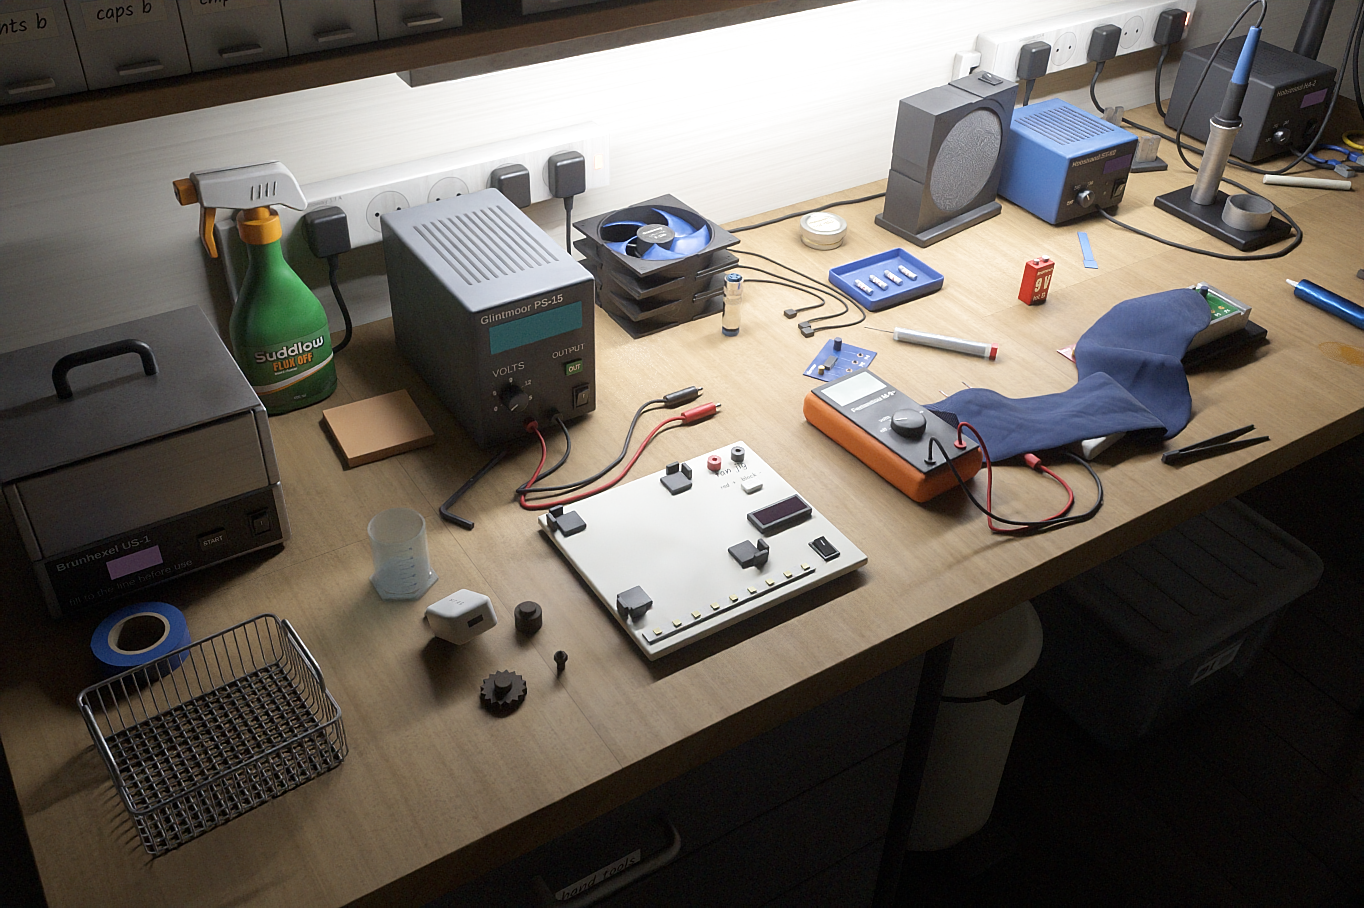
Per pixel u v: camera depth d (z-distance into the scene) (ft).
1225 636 6.013
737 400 3.845
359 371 3.896
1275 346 4.188
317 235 3.652
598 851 2.957
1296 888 5.829
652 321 4.139
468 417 3.588
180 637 2.926
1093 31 5.111
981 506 3.390
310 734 2.613
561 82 4.040
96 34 2.676
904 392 3.908
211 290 3.769
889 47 4.728
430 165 3.864
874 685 3.259
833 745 3.312
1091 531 3.424
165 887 2.493
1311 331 4.269
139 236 3.565
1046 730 6.503
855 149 4.917
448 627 2.927
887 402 3.671
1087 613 6.055
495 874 2.775
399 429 3.618
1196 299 4.138
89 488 2.867
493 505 3.424
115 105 2.742
